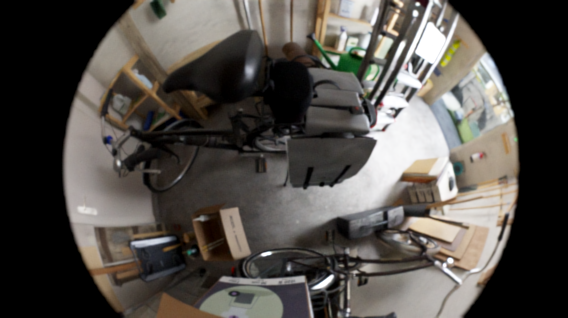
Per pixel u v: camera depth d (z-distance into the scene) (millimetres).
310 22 609
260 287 303
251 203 1050
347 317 161
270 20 553
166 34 274
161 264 584
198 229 801
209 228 953
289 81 256
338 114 388
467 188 686
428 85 1110
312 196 1066
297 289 284
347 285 385
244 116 471
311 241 977
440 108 1463
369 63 555
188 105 987
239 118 404
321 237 984
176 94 794
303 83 257
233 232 808
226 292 254
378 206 1036
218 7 303
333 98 394
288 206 1047
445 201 447
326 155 469
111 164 424
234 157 1142
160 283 496
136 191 777
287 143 428
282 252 896
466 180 786
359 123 381
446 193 574
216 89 154
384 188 1075
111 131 395
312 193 1072
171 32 290
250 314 170
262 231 996
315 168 534
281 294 264
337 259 708
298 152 459
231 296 238
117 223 364
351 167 544
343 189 1078
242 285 309
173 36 335
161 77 545
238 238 815
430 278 285
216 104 1299
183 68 154
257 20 529
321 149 445
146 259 443
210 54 154
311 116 388
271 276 825
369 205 1041
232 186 1081
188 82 167
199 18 321
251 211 1034
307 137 422
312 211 1037
